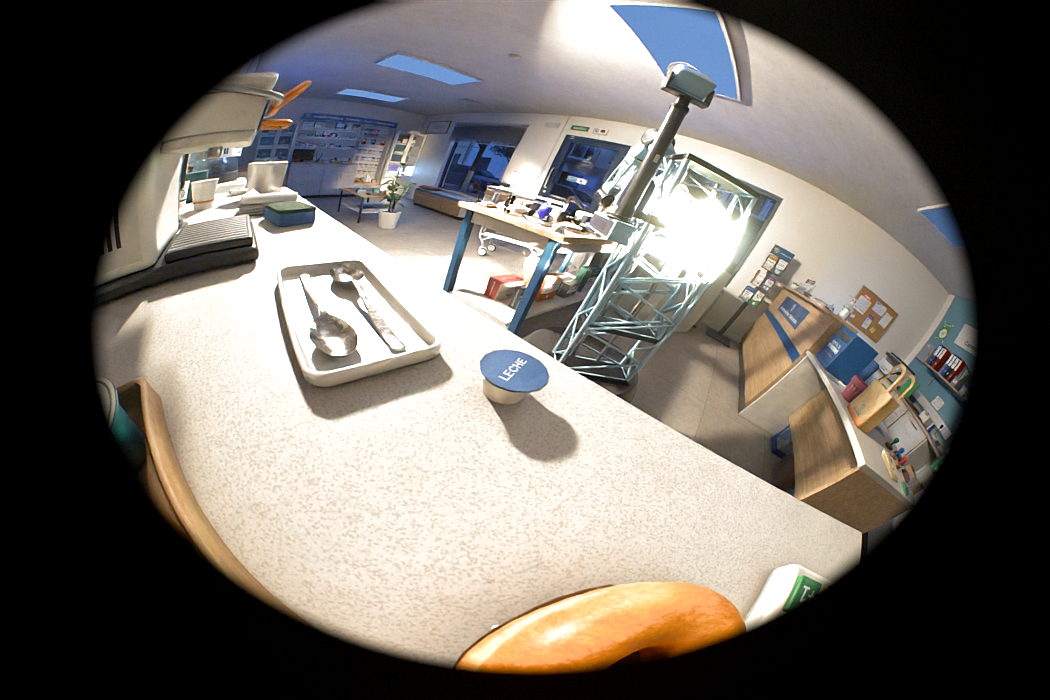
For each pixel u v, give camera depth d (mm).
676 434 167
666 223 701
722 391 1880
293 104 2231
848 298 2030
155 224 78
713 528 98
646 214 718
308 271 204
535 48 1124
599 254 2646
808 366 1279
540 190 3894
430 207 4718
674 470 137
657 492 120
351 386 130
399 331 178
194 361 89
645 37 641
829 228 1922
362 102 3175
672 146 867
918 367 1234
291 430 93
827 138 845
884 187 809
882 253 1540
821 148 1036
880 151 491
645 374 1794
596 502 109
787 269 2439
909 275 1327
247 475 62
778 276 2394
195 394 75
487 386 148
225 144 97
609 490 117
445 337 194
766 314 2585
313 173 3563
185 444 52
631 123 2682
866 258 1721
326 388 122
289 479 72
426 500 90
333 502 73
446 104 3407
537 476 117
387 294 205
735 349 2831
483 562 69
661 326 954
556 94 2263
